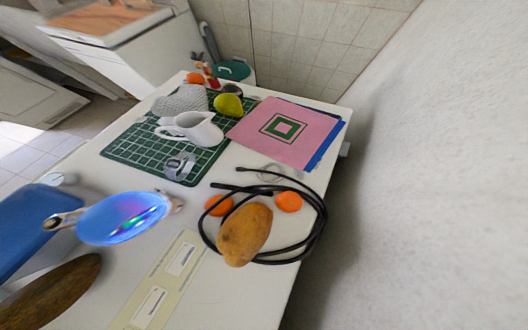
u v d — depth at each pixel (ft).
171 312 0.638
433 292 0.402
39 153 3.961
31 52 3.120
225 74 2.666
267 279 0.693
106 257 0.729
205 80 1.290
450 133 0.581
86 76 3.961
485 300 0.322
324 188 0.900
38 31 2.288
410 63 1.158
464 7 0.892
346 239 0.822
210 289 0.675
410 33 1.461
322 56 2.523
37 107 3.898
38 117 3.993
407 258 0.500
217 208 0.732
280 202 0.754
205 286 0.680
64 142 4.126
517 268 0.306
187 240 0.762
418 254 0.477
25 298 0.496
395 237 0.574
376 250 0.621
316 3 1.877
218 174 0.932
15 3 2.682
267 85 3.699
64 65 3.590
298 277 1.090
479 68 0.606
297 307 0.921
